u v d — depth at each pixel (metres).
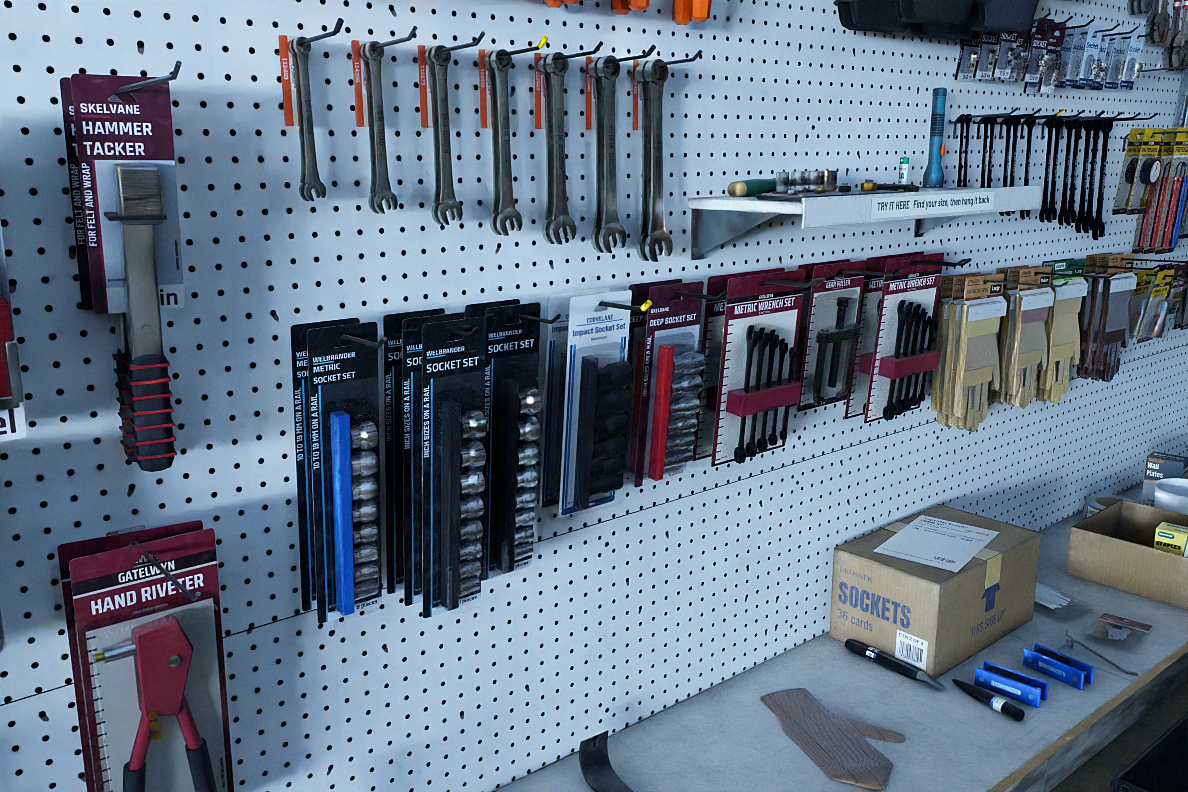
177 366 0.975
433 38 1.139
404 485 1.085
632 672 1.466
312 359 0.981
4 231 0.862
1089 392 2.268
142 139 0.860
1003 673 1.568
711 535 1.524
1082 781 1.788
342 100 1.033
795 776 1.360
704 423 1.443
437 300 1.147
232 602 1.054
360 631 1.159
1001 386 1.906
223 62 0.952
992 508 2.075
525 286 1.222
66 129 0.860
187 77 0.934
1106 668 1.638
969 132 1.775
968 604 1.635
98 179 0.851
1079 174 2.058
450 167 1.085
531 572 1.309
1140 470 2.533
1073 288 2.009
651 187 1.270
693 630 1.537
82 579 0.886
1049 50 1.806
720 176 1.401
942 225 1.782
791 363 1.441
